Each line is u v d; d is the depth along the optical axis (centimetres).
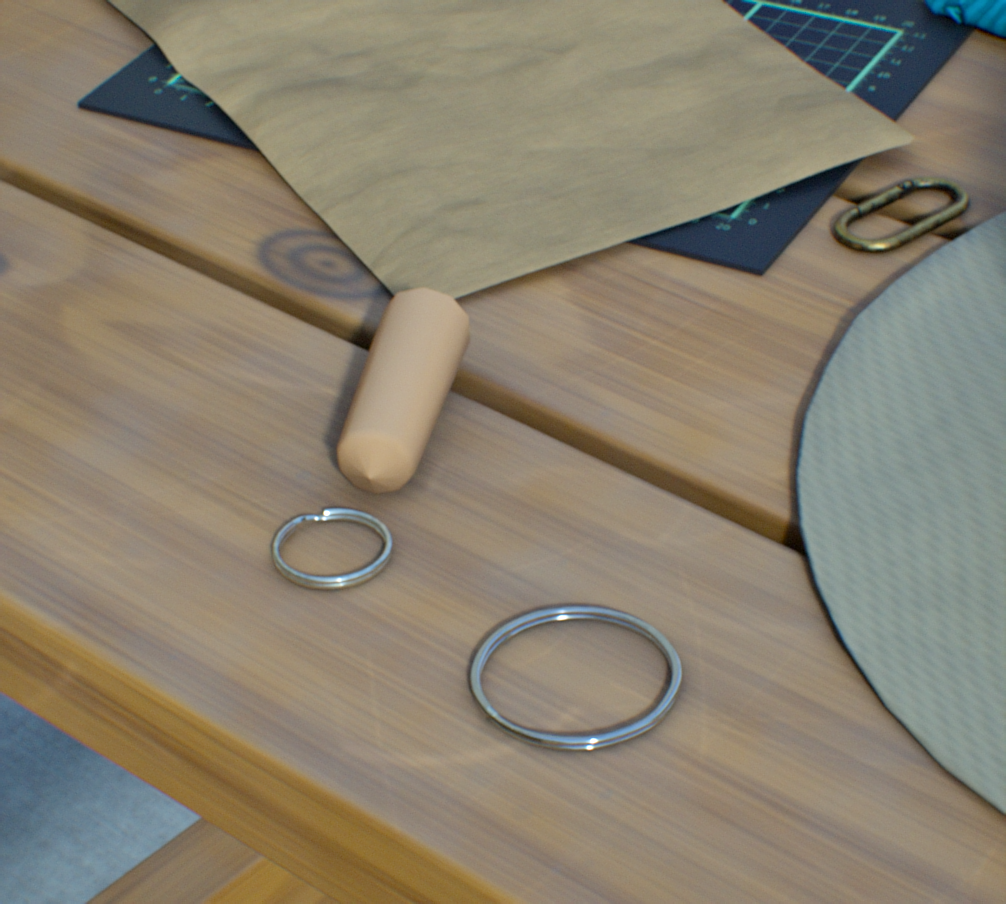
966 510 71.4
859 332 78.4
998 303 79.1
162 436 76.9
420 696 67.8
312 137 88.0
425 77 91.7
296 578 71.3
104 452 76.4
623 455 75.9
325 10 95.6
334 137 87.9
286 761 66.2
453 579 71.3
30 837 172.2
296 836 67.1
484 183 85.7
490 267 82.2
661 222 83.9
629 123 88.3
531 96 90.0
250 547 72.7
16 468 76.0
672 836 63.5
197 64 93.3
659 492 73.9
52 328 81.5
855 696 67.1
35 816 173.7
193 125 90.2
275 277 83.2
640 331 80.0
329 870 66.8
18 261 84.5
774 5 95.2
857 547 70.9
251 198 86.9
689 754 65.7
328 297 82.2
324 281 82.9
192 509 74.2
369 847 65.1
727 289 81.6
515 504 73.7
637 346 79.4
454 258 82.4
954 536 70.7
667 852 63.1
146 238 86.3
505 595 70.7
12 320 81.9
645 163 86.4
